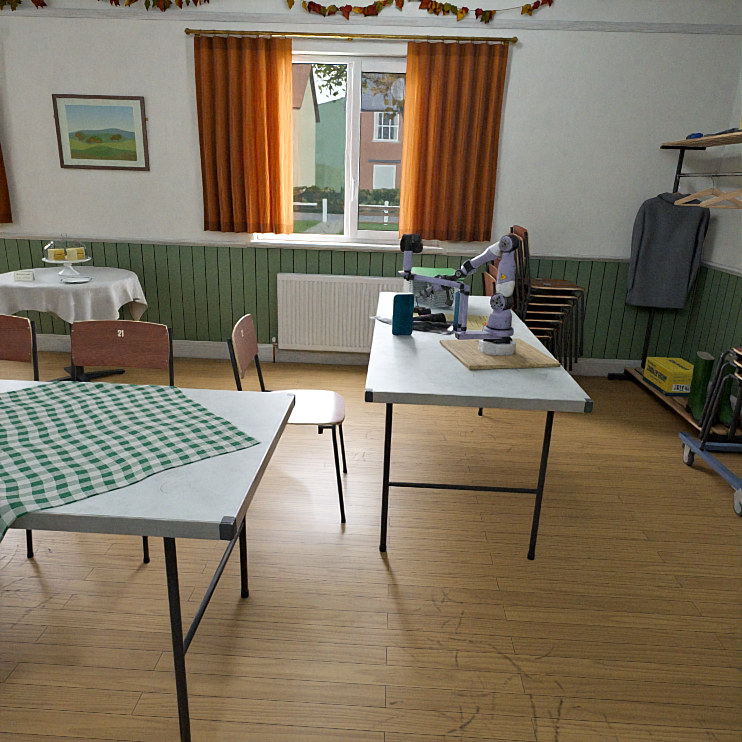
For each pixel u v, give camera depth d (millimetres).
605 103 4011
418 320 2827
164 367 2412
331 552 2299
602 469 3056
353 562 2243
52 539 2319
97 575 2122
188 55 4039
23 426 1581
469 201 4161
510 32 3907
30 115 4206
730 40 3863
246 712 1599
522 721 1601
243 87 4024
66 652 1778
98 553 2244
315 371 4456
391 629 1914
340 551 2307
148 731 1535
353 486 2800
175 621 1346
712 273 4136
